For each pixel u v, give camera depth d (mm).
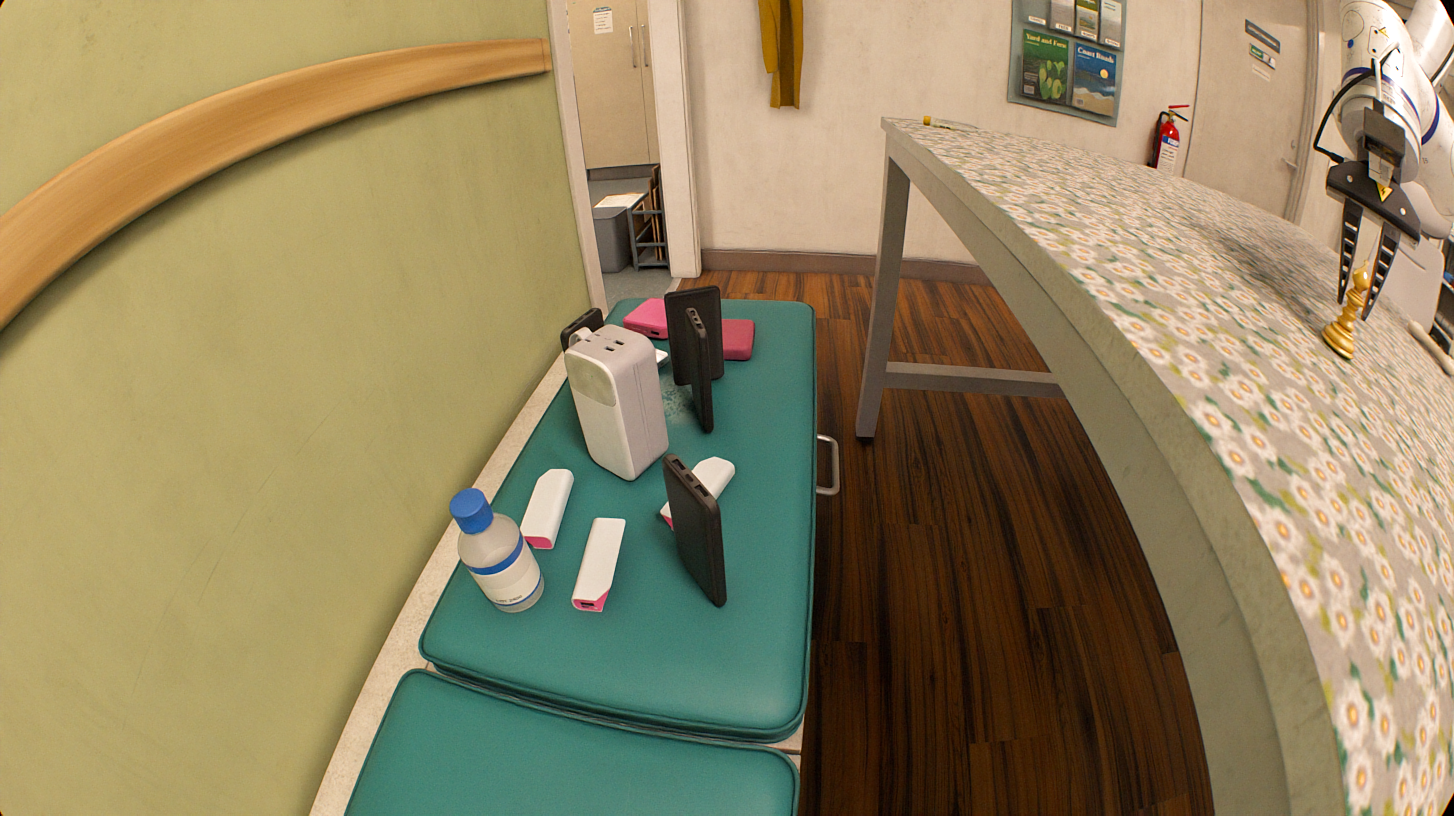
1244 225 460
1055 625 823
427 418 564
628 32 3051
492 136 623
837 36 1516
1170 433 153
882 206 937
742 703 370
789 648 409
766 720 361
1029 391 1113
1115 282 236
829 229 2015
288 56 261
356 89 346
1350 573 69
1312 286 288
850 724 737
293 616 339
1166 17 1064
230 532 279
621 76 3279
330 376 403
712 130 1823
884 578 967
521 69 631
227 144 224
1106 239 300
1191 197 545
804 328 832
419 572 543
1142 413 174
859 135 1748
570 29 3052
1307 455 114
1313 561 80
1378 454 101
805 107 1713
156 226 186
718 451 606
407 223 489
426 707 352
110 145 116
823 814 617
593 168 3838
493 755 324
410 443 533
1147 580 853
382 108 405
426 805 279
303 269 352
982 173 446
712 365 700
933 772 647
